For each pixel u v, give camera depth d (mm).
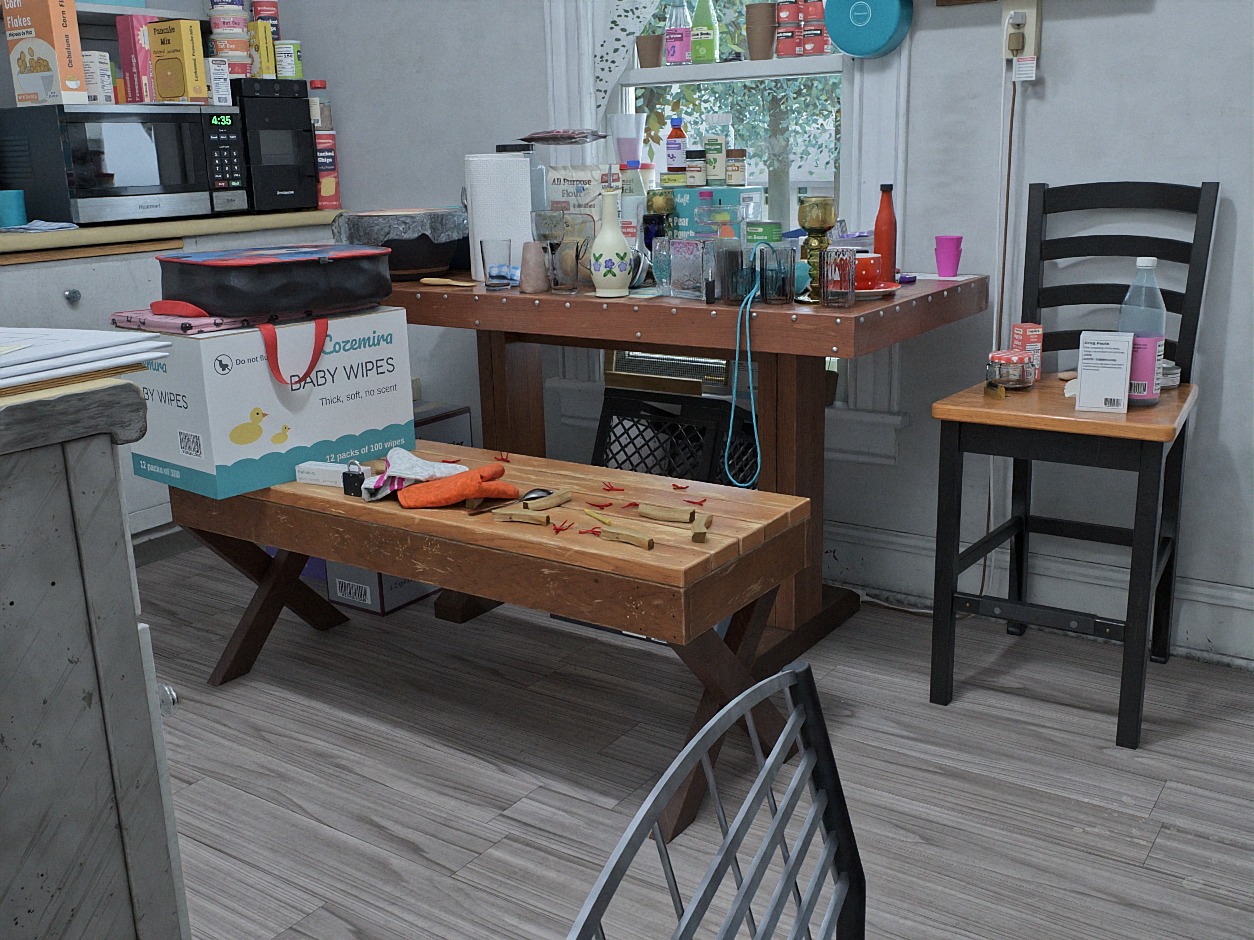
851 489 2996
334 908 1819
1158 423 2063
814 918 1764
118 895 1055
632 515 2077
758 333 2180
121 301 3126
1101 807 2033
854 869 748
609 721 2386
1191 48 2358
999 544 2559
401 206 3633
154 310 2326
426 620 2927
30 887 985
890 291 2256
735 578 1952
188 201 3278
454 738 2335
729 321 2208
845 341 2087
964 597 2342
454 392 3684
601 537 1966
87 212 3045
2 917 969
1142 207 2439
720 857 575
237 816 2081
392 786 2165
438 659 2701
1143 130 2440
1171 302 2408
